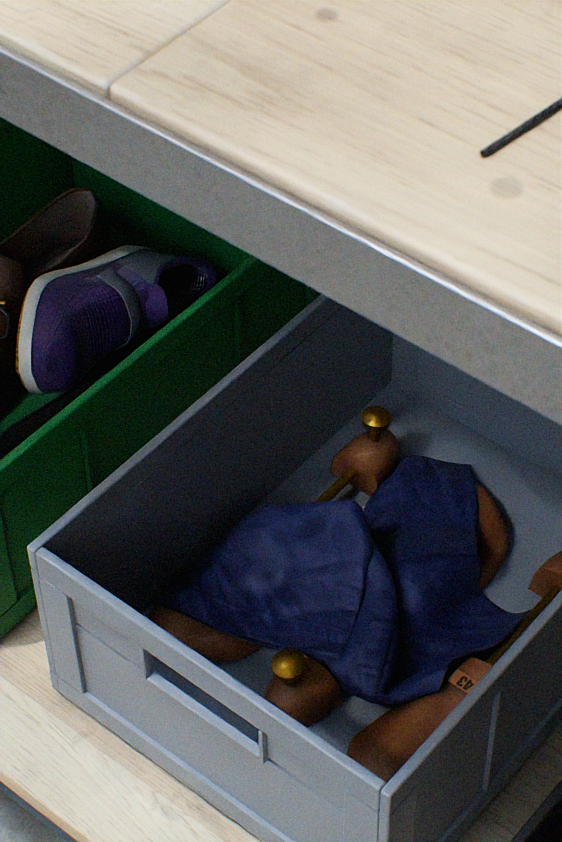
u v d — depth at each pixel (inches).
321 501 55.02
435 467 56.33
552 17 26.55
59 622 48.70
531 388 23.16
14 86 26.93
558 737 50.83
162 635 45.20
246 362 51.58
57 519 52.76
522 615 52.09
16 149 61.64
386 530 54.29
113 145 26.13
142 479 49.72
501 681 44.57
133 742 50.28
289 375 53.67
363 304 24.45
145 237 64.09
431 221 23.54
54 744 50.95
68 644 49.19
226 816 49.31
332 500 56.22
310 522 52.08
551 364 22.63
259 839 48.82
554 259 23.01
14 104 27.22
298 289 57.68
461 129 24.82
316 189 24.04
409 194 23.91
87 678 50.16
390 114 25.07
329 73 25.72
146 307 58.21
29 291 56.69
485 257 23.06
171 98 25.39
